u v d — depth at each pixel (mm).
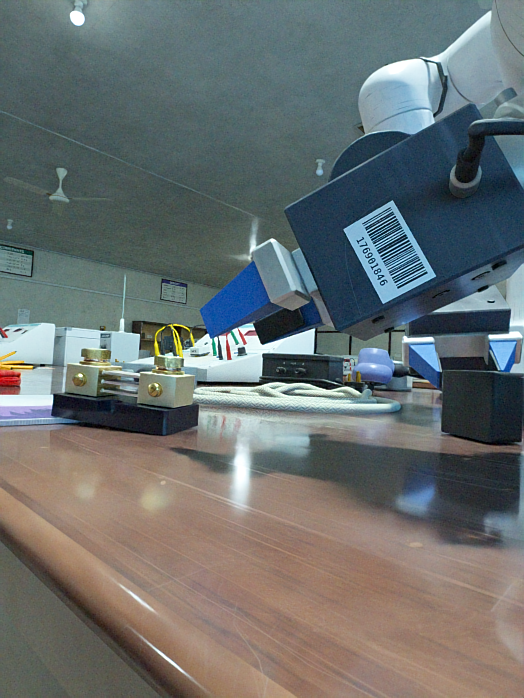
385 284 182
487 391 280
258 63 2948
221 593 80
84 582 87
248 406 427
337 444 248
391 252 182
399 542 108
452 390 311
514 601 81
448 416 313
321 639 67
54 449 194
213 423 308
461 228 172
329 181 214
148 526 110
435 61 488
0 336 1656
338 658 63
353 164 210
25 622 98
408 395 849
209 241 7411
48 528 107
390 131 204
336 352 12710
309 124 3671
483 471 195
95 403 260
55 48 2883
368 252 185
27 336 1532
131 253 8533
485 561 99
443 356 390
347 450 231
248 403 426
